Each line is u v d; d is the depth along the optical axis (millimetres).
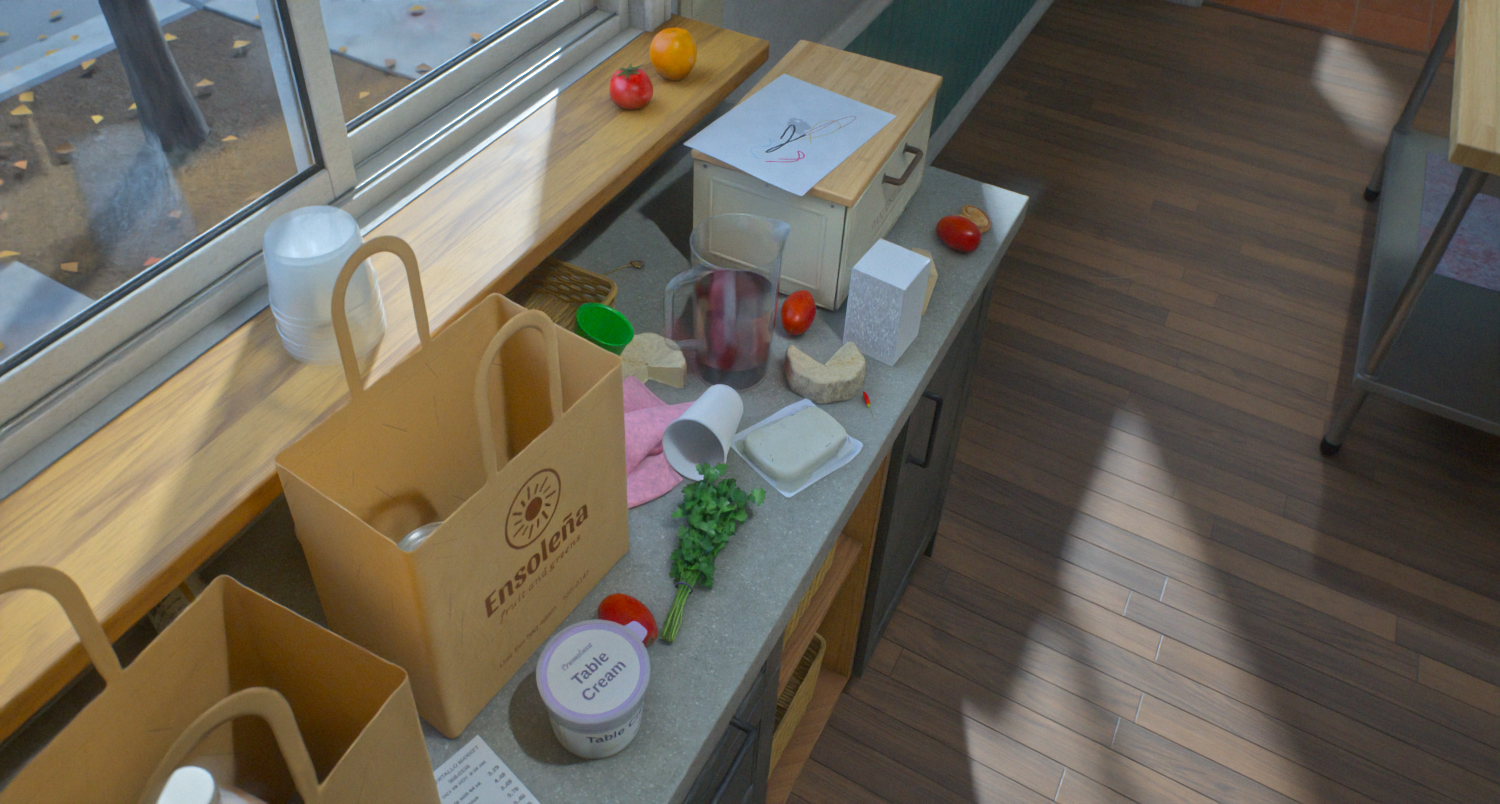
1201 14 4745
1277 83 4286
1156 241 3467
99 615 939
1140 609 2418
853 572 1948
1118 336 3114
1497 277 2928
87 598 952
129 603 957
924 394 1701
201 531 1010
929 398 1701
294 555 1289
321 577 1097
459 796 1075
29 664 903
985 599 2428
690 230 1797
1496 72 2433
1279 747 2179
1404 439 2834
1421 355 2683
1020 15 4333
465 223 1381
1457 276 2927
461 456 1261
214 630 898
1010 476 2704
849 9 2621
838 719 2202
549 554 1143
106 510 1025
